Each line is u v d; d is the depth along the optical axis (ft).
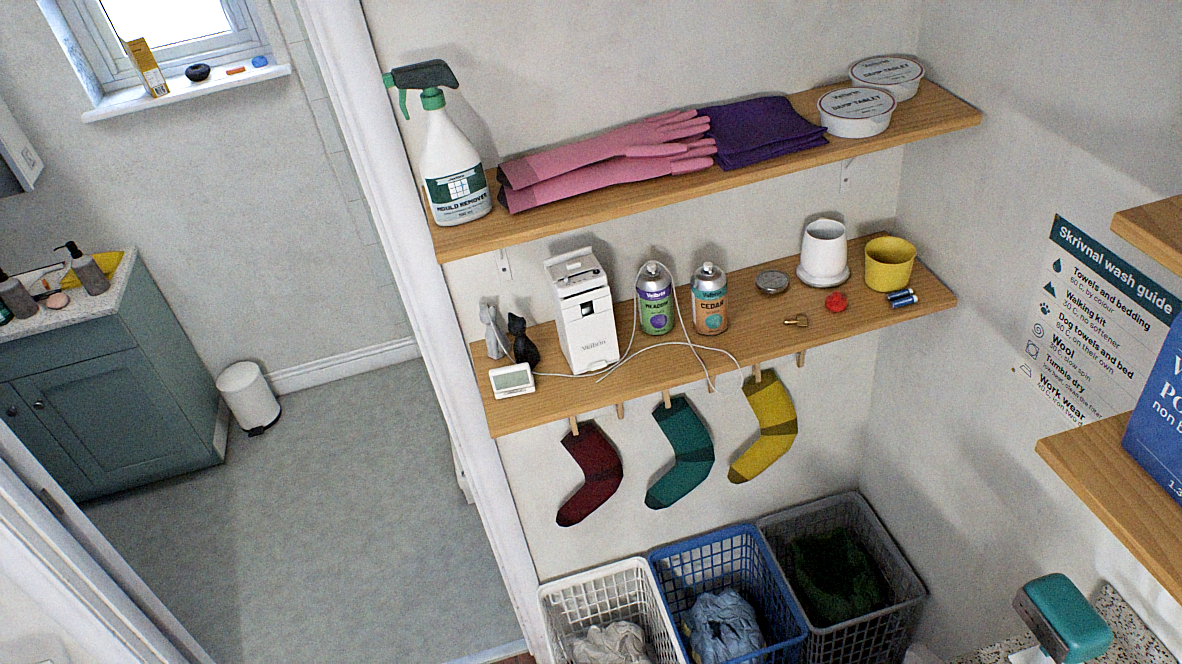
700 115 4.296
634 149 4.029
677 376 4.542
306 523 9.334
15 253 9.089
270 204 9.500
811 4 4.231
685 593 7.218
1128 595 4.021
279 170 9.277
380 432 10.321
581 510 6.090
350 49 3.743
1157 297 3.358
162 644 6.467
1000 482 4.893
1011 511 4.857
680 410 5.722
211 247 9.644
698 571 7.067
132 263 9.088
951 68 4.296
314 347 10.891
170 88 8.510
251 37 8.763
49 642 5.767
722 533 6.830
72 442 9.281
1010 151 4.018
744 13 4.171
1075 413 4.056
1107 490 2.883
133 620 6.062
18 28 7.751
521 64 4.047
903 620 6.899
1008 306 4.366
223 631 8.366
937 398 5.367
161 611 6.628
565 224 3.838
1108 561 4.105
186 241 9.519
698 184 3.912
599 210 3.858
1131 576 3.964
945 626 6.139
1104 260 3.594
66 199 8.867
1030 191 3.954
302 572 8.806
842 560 6.636
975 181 4.357
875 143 3.995
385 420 10.480
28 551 5.152
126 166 8.815
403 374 11.138
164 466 9.832
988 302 4.534
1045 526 4.559
